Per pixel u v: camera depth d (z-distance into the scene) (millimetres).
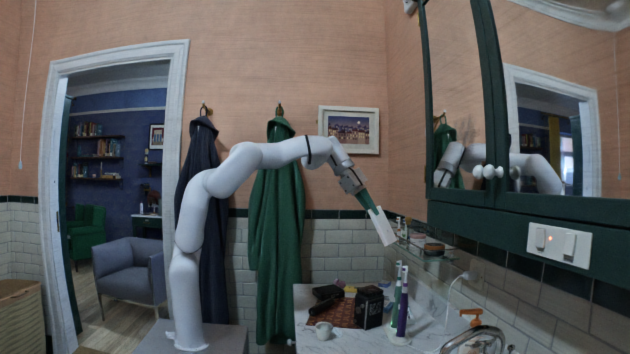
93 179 4499
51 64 1649
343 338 956
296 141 1045
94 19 1705
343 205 1819
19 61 1652
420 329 992
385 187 1838
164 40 1749
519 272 652
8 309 1346
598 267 292
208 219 1594
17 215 1634
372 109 1811
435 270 1147
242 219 1768
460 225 705
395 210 1688
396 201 1676
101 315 2330
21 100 1652
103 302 2760
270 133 1657
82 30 1697
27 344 1450
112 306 2721
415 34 1374
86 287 3042
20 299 1409
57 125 1741
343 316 1130
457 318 899
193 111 1762
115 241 2722
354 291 1394
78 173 4292
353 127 1815
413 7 1324
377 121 1812
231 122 1778
